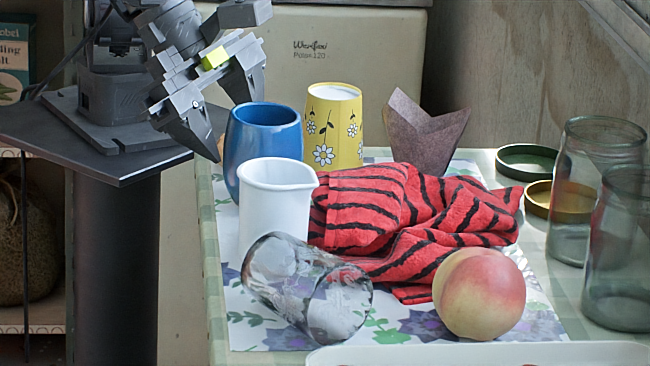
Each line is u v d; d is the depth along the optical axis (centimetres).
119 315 189.8
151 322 193.5
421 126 161.6
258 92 151.7
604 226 150.5
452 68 247.4
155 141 176.8
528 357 121.6
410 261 131.9
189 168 239.9
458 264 123.6
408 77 238.0
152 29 143.6
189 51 144.6
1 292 281.4
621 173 160.5
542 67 192.4
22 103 188.5
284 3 232.3
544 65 191.4
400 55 236.4
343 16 232.8
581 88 175.4
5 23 270.8
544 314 131.4
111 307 189.2
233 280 133.7
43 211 285.0
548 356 121.9
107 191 182.9
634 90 156.6
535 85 195.7
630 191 157.5
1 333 297.1
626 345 122.7
